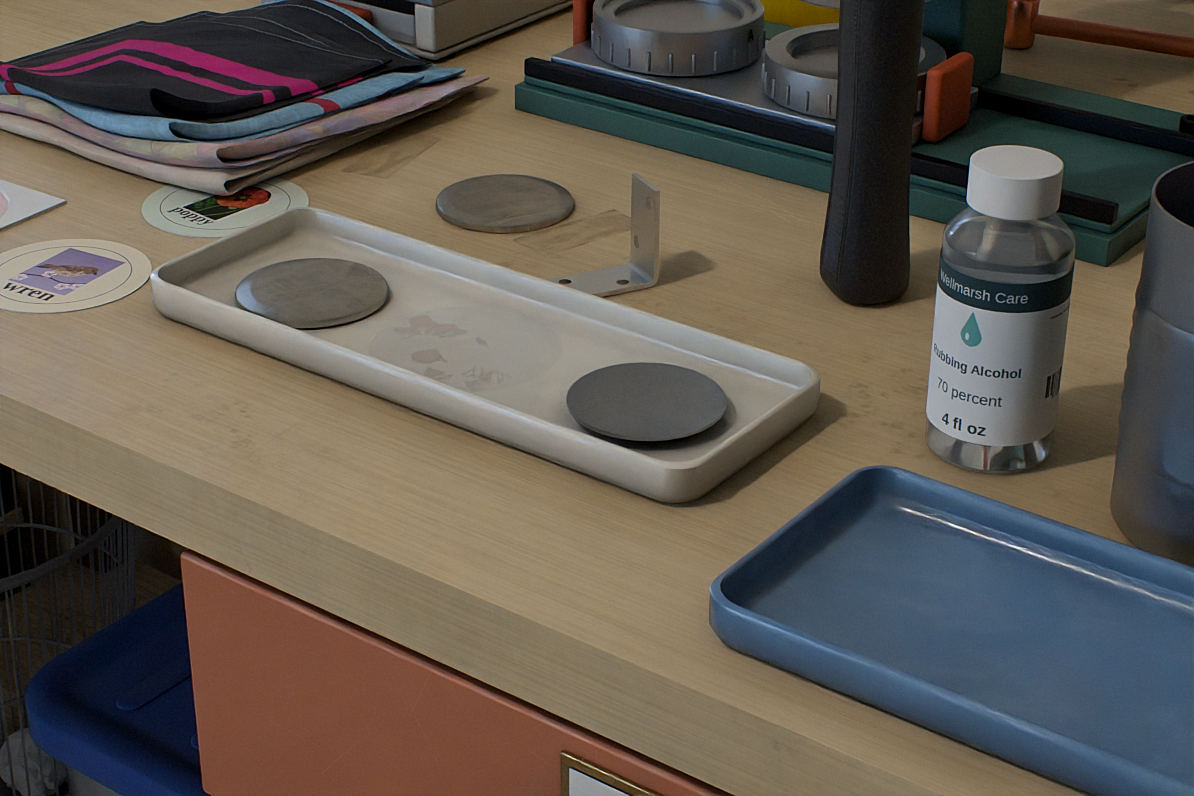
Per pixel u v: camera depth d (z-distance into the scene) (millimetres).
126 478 727
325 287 814
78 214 897
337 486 697
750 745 593
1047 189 666
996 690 593
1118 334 798
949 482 700
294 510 683
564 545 665
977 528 663
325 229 862
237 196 914
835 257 817
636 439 709
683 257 860
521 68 1063
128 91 925
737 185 928
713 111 947
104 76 1000
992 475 705
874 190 796
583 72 986
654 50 969
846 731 581
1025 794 557
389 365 739
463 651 653
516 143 972
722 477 693
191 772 1236
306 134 935
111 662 1340
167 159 918
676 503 688
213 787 765
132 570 1473
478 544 665
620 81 975
